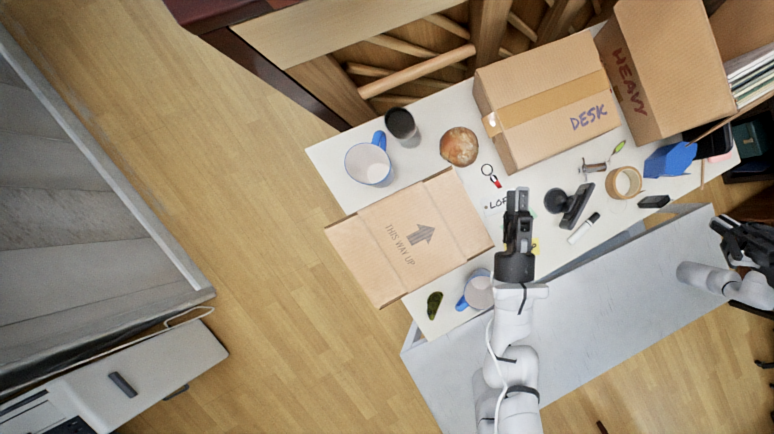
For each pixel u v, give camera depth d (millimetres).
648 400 1926
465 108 750
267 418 1378
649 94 682
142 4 1113
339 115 696
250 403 1353
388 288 602
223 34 362
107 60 1106
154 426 1271
